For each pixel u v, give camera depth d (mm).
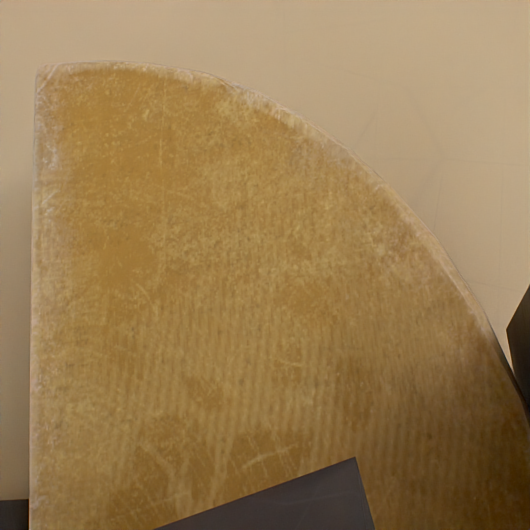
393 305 118
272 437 115
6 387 155
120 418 118
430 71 158
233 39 167
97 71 134
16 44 175
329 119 159
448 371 115
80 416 119
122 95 132
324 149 126
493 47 158
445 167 153
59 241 127
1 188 166
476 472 111
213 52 167
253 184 126
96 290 124
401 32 162
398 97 158
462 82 157
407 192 153
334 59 162
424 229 121
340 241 121
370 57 161
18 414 153
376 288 119
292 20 166
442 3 162
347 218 122
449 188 152
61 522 115
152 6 172
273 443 115
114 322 122
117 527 114
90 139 131
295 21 166
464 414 113
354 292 119
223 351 119
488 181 151
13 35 176
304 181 125
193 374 119
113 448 117
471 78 157
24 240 162
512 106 154
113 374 120
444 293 118
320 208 123
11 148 169
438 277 118
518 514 109
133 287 123
